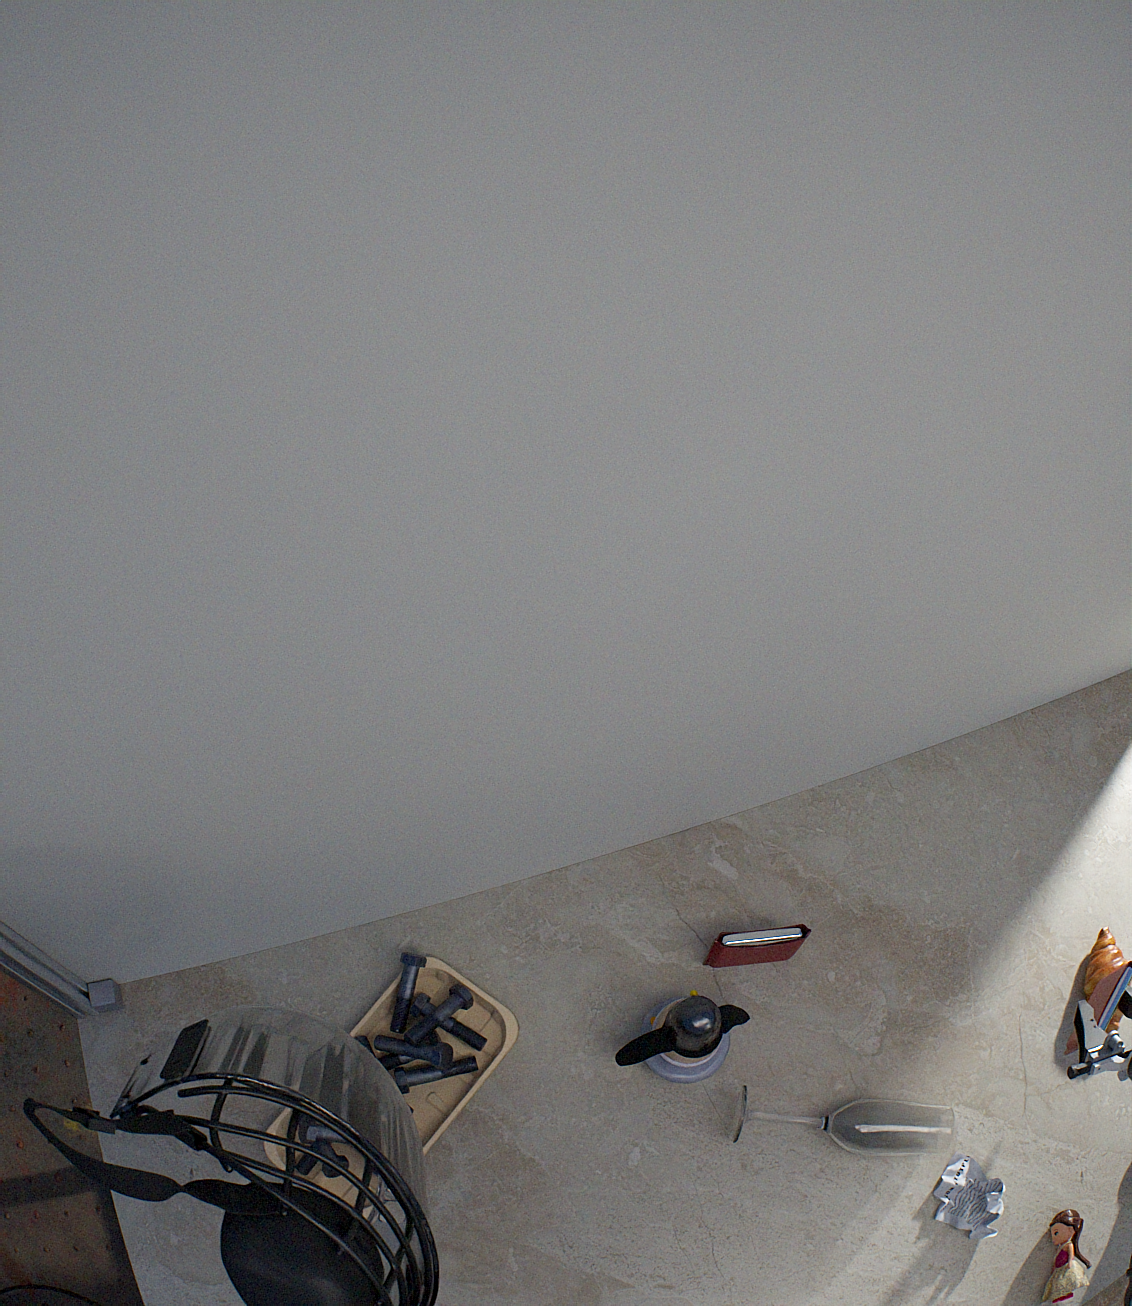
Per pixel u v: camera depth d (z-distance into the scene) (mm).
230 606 537
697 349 489
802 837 1037
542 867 1001
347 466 482
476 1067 886
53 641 508
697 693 796
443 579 579
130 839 706
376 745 706
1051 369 585
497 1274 783
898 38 348
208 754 648
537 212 393
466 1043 903
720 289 459
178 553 490
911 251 468
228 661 575
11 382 368
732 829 1043
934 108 388
